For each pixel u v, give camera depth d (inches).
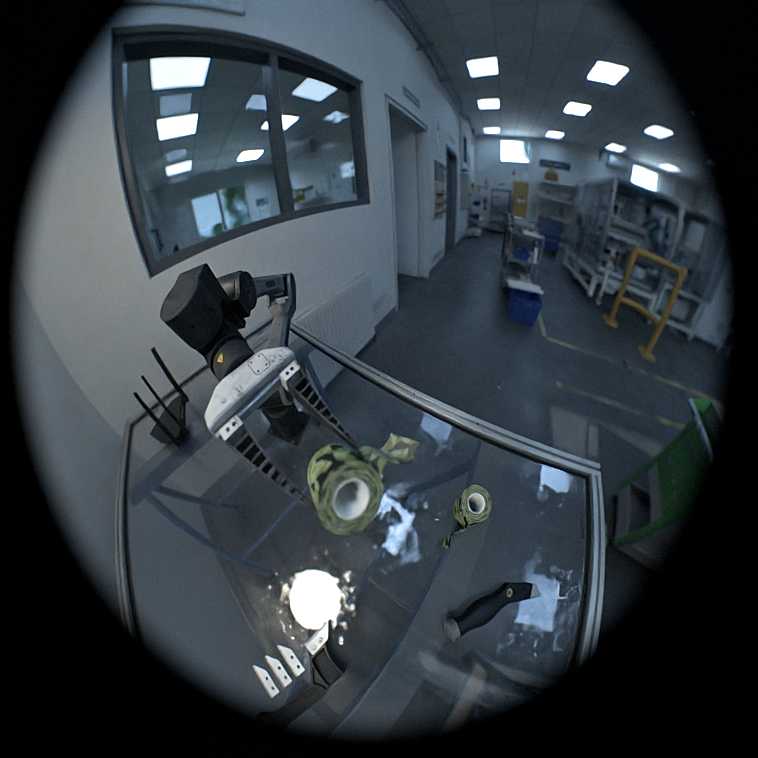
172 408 14.78
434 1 34.17
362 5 26.95
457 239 187.04
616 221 51.12
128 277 13.78
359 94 42.11
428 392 52.76
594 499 5.39
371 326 66.65
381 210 63.18
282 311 18.75
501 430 12.69
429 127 82.11
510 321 74.28
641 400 23.97
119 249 11.88
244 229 30.07
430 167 92.27
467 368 57.65
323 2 19.83
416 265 120.74
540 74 57.81
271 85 24.08
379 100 47.50
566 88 56.23
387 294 79.38
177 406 15.14
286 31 18.91
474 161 234.68
